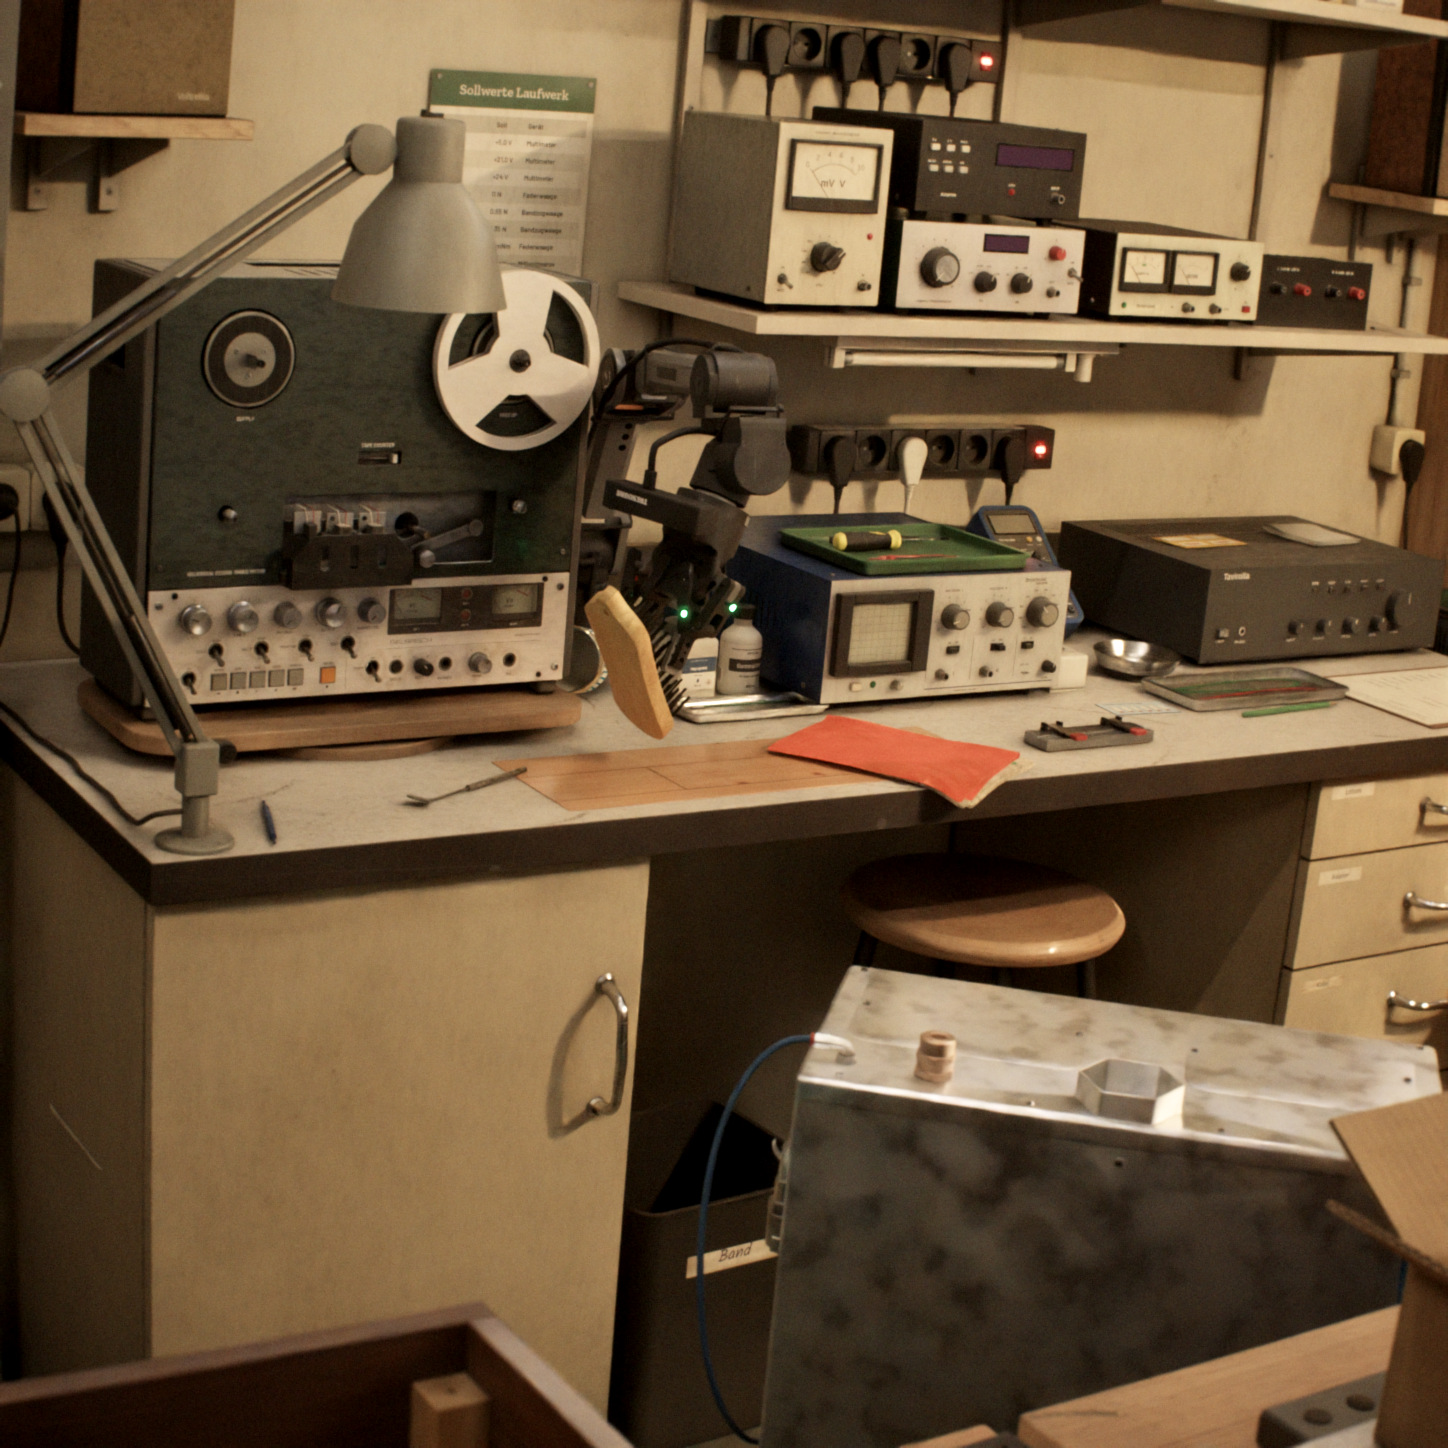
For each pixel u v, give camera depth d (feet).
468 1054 7.877
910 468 10.700
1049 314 9.922
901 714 9.356
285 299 7.843
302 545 8.169
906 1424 5.916
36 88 8.078
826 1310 5.885
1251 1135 5.624
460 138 7.037
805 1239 5.852
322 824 7.535
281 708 8.299
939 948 9.448
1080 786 8.810
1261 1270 5.654
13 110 7.511
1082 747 9.094
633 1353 8.968
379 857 7.434
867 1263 5.836
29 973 8.300
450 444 8.278
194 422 7.791
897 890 9.935
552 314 8.349
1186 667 10.495
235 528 7.957
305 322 7.899
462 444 8.301
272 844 7.316
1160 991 10.429
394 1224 7.894
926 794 8.456
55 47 7.949
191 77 8.142
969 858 10.382
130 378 7.775
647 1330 8.932
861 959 9.910
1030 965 9.458
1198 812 10.172
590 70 9.660
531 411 8.403
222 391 7.798
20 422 6.653
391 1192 7.858
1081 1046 6.063
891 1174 5.773
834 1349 5.905
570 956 7.982
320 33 9.048
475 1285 8.119
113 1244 7.751
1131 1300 5.732
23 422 6.658
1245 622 10.511
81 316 8.862
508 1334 3.613
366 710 8.365
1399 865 9.950
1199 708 9.767
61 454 6.739
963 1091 5.747
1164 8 11.031
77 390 8.928
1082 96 10.919
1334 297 10.781
